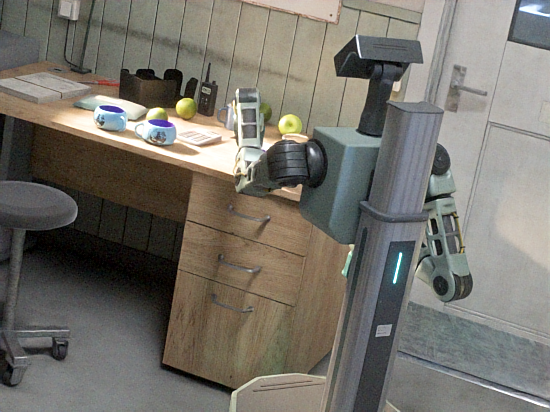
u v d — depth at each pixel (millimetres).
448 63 4334
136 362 4205
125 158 4621
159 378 4125
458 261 3402
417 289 4565
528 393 4516
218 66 4580
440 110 3131
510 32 4236
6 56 4642
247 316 4001
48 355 4142
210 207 3964
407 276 3235
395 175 3123
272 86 4517
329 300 4293
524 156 4319
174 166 4551
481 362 4533
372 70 3214
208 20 4555
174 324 4111
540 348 4437
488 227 4424
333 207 3194
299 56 4453
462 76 4322
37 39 4843
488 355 4517
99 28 4731
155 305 4670
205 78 4611
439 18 4216
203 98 4467
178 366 4141
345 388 3286
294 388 3638
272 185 3258
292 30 4441
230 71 4570
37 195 3919
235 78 4565
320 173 3217
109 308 4574
